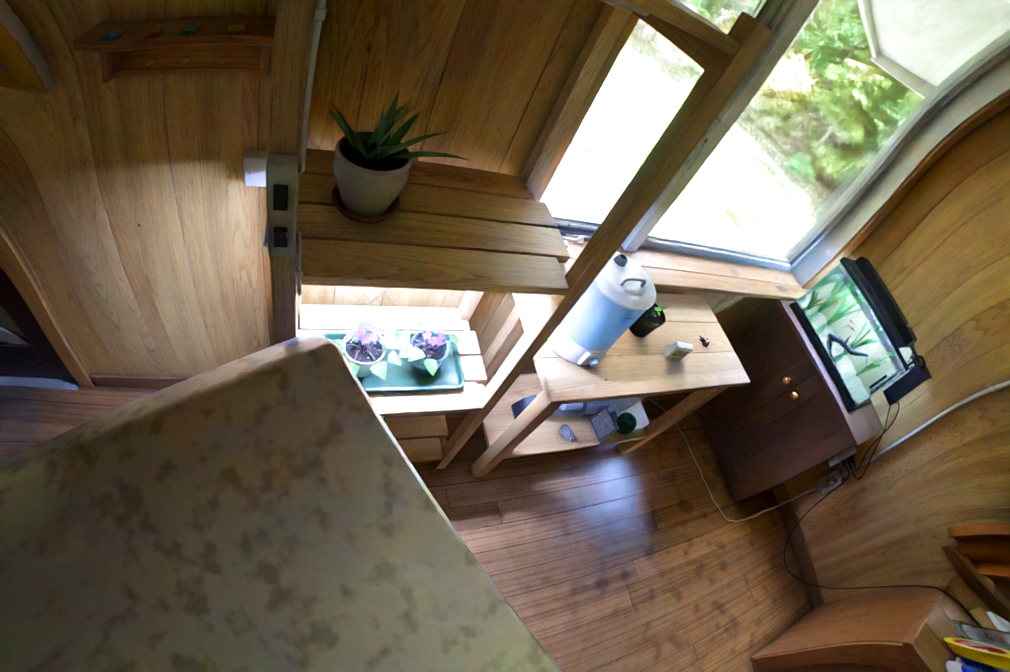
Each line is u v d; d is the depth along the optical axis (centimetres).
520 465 162.6
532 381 162.7
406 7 60.9
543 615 131.4
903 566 122.2
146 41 43.0
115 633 27.4
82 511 32.7
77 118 53.9
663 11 37.1
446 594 43.6
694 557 161.3
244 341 123.1
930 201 122.0
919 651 80.1
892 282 143.6
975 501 104.1
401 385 107.3
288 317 64.6
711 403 198.4
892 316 129.0
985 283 104.5
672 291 154.5
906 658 82.9
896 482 134.3
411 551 45.2
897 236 139.6
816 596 159.2
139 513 36.3
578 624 132.5
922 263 128.6
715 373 126.8
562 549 147.8
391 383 106.7
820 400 145.9
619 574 148.1
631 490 171.7
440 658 39.2
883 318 124.9
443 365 115.0
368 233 67.3
